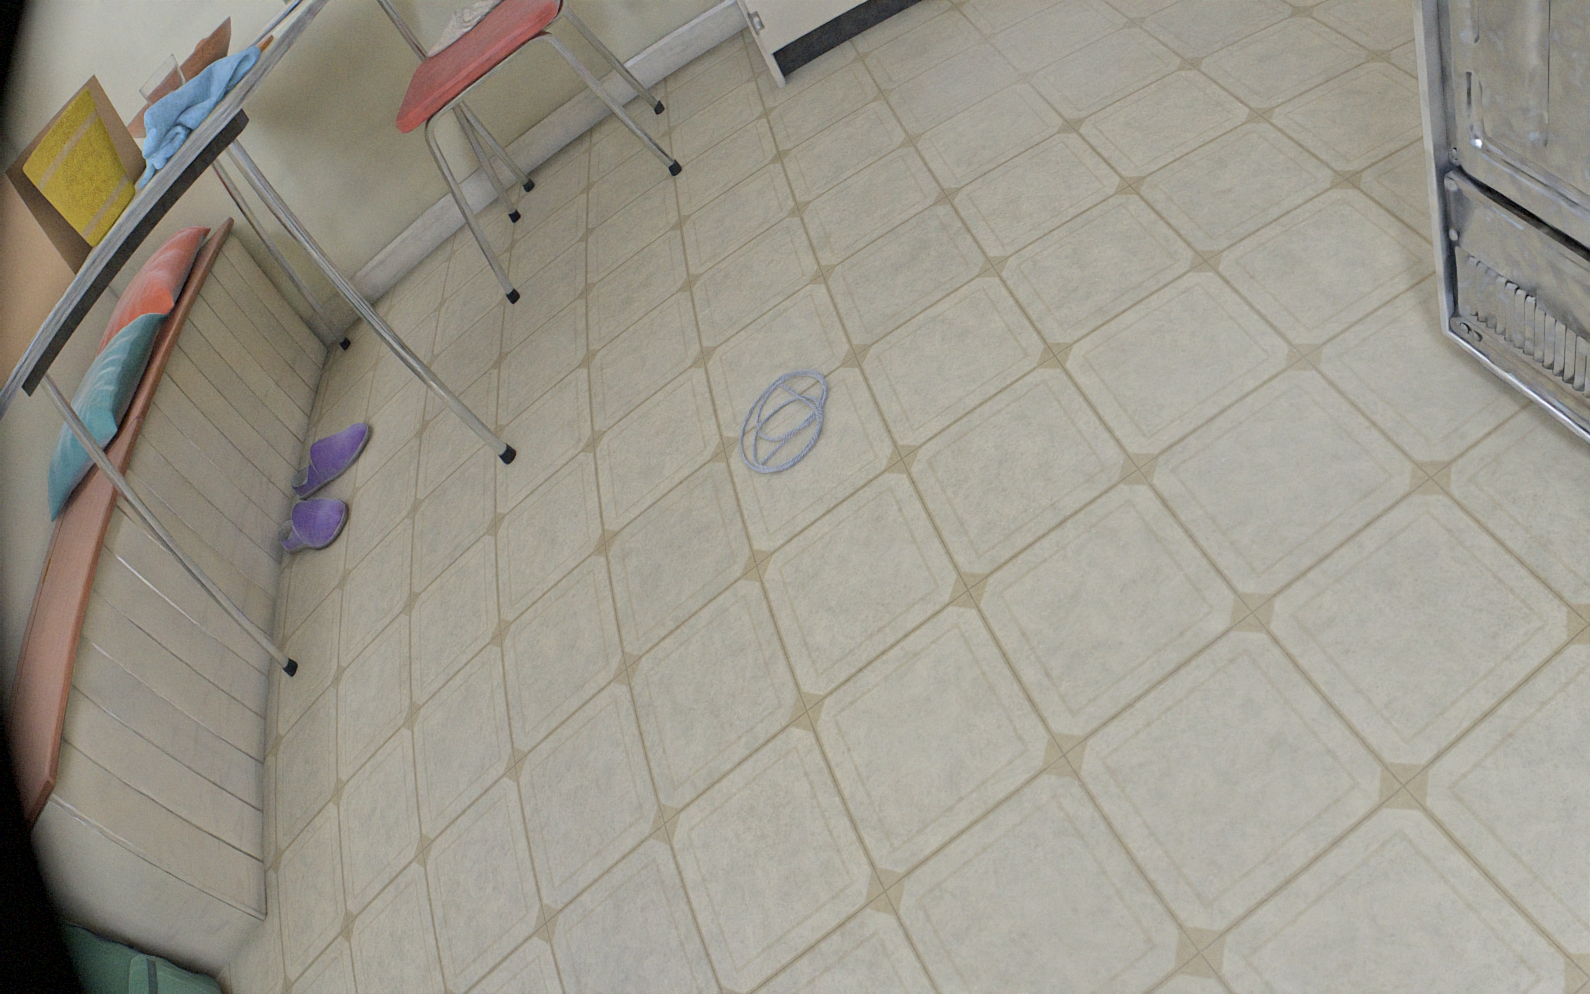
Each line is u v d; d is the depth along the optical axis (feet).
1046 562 3.055
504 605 2.739
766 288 3.921
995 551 3.073
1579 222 2.589
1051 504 3.200
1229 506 3.213
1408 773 2.663
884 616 2.891
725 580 2.928
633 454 3.276
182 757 1.320
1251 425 3.426
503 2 3.620
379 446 3.229
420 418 3.371
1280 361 3.614
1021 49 5.163
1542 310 2.964
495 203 4.668
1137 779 2.613
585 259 4.155
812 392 3.508
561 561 2.906
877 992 2.122
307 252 1.965
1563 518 3.202
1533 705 2.799
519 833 2.166
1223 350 3.648
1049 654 2.847
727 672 2.700
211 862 1.265
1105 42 5.148
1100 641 2.885
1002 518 3.157
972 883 2.368
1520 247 2.907
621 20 4.982
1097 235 4.074
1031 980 2.214
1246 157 4.401
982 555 3.061
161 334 1.900
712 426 3.385
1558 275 2.789
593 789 2.340
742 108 5.033
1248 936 2.350
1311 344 3.667
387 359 3.679
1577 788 2.642
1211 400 3.495
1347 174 4.308
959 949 2.241
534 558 2.900
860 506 3.165
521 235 4.375
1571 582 3.055
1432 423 3.439
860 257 4.033
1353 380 3.558
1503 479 3.295
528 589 2.803
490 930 1.908
